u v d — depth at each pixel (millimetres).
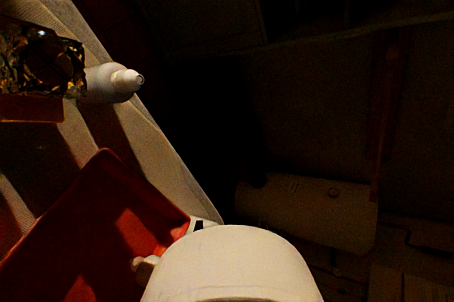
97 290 254
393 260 1728
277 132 1883
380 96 1291
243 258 84
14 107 131
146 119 301
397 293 1334
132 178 264
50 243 211
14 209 198
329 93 1432
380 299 1341
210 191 1894
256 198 1930
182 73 1501
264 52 1422
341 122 1547
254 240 95
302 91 1505
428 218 1844
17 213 200
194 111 1530
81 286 239
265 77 1551
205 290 56
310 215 1685
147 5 1157
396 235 1840
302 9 1072
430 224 1815
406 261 1697
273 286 73
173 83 1438
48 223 209
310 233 1720
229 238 95
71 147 231
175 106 1488
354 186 1687
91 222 242
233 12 995
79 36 228
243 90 1641
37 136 206
